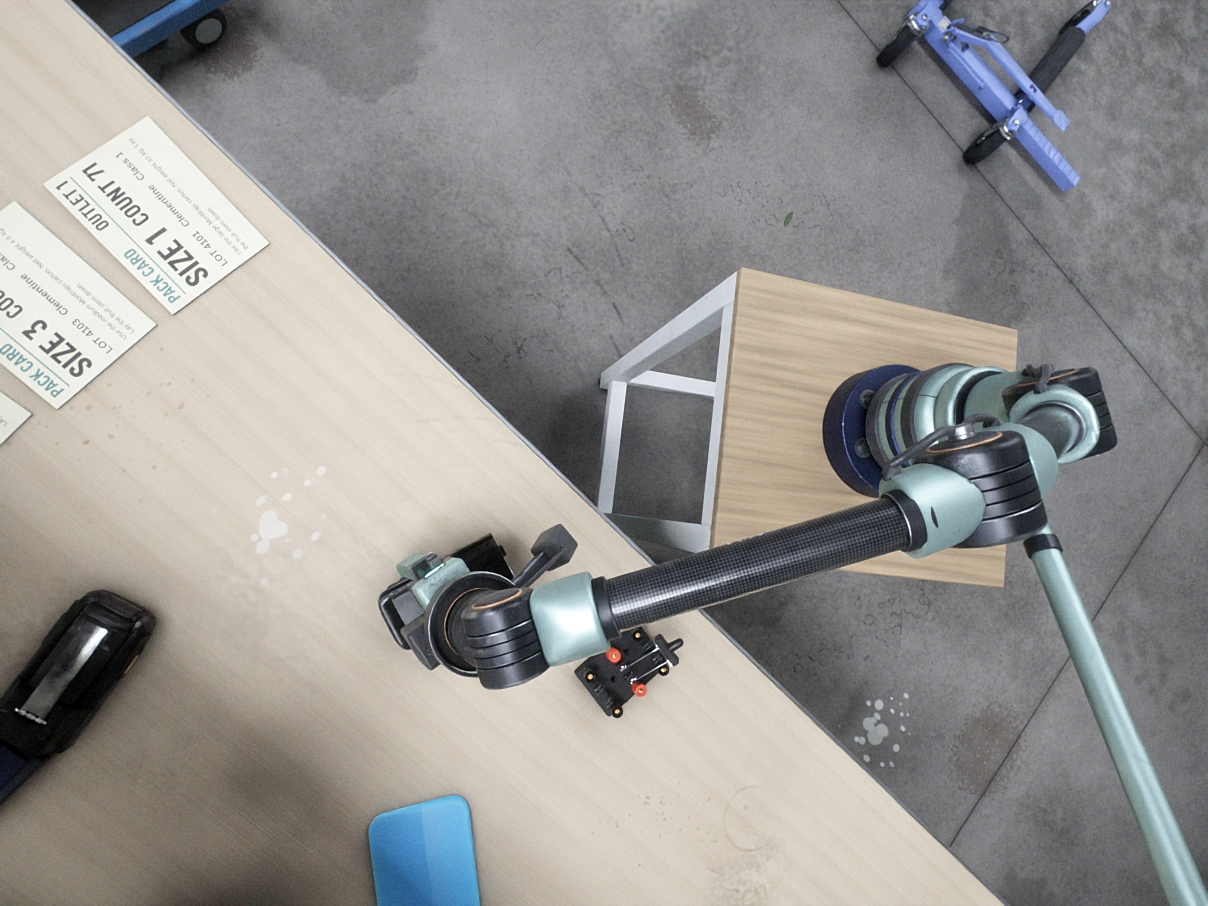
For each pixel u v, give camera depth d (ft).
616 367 4.704
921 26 5.775
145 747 1.778
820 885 2.265
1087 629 1.928
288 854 1.849
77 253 1.817
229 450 1.881
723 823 2.189
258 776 1.843
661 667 2.071
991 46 5.872
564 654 1.179
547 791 2.047
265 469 1.902
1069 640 1.945
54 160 1.818
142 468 1.822
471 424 2.064
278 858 1.842
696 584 1.188
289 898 1.842
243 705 1.846
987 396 2.137
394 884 1.902
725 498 2.664
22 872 1.689
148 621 1.747
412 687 1.965
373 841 1.901
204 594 1.840
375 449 1.985
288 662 1.883
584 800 2.075
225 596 1.853
